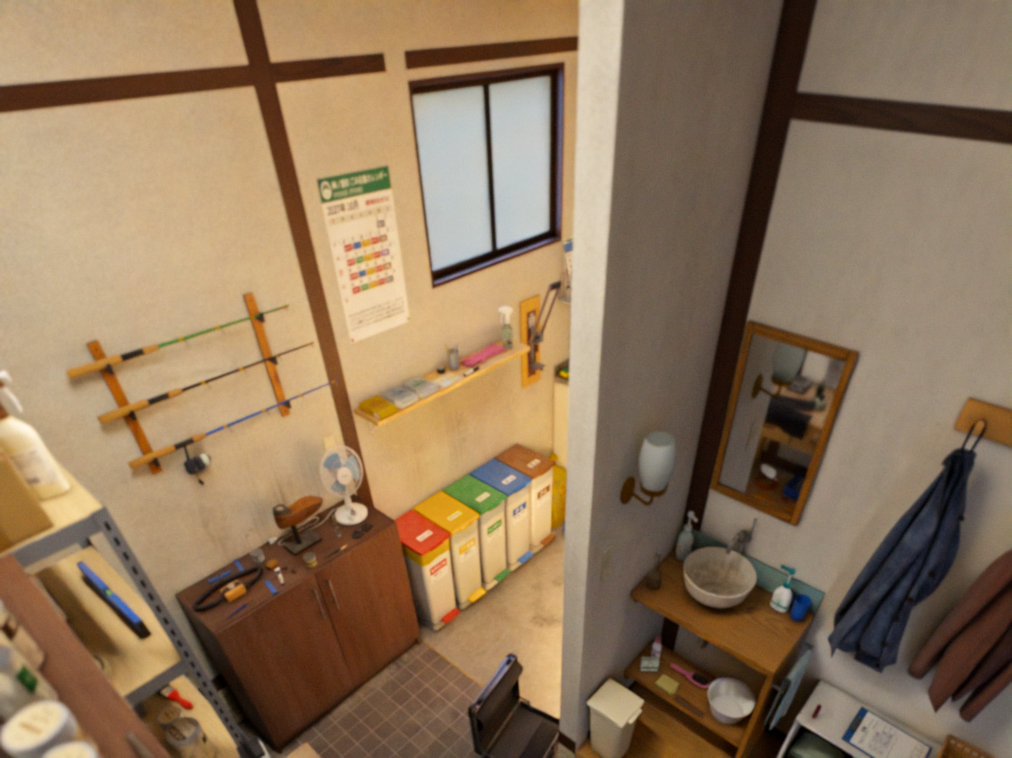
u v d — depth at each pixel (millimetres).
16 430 1264
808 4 1493
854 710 2445
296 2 2109
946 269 1584
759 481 2262
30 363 1983
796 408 2027
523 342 3746
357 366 2934
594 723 2710
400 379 3167
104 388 2172
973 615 1859
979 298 1570
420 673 3585
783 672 2438
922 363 1729
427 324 3145
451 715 3381
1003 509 1784
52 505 1349
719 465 2332
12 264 1847
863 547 2136
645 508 2252
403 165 2667
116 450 2289
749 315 1981
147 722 2084
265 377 2608
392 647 3516
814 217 1720
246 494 2780
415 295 3011
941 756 2296
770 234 1817
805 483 2135
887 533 1942
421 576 3486
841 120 1567
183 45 1930
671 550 2674
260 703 2920
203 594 2688
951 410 1741
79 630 1734
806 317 1870
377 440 3227
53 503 1354
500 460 3969
